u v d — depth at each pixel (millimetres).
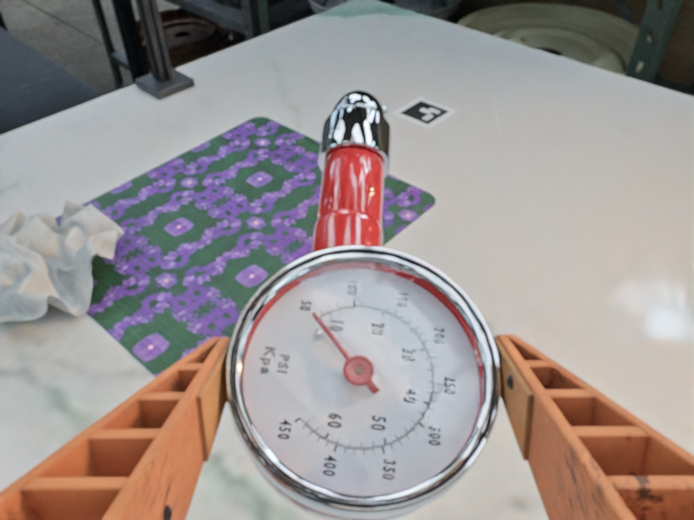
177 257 566
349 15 1029
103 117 776
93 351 485
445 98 797
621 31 1315
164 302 522
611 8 1392
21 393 456
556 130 729
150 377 464
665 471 94
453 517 378
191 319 507
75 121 770
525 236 582
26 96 1937
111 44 2395
